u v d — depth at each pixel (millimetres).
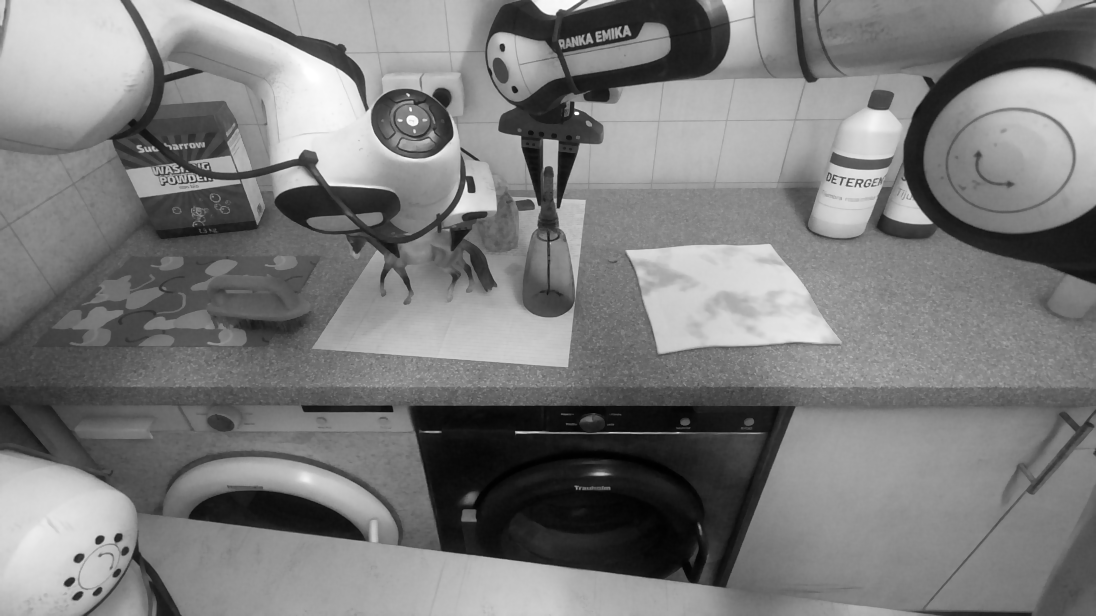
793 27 341
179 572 710
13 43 281
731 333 854
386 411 908
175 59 438
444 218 591
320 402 801
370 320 897
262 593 687
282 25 1119
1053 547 1079
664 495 972
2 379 802
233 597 684
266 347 849
